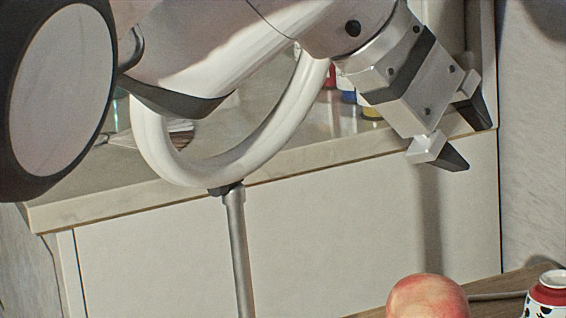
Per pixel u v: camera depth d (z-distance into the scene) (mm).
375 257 1542
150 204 1412
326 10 875
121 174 1429
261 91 1647
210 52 870
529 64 1454
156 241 1433
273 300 1510
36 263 1592
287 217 1483
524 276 1451
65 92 492
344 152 1479
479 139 1544
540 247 1519
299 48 1680
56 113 492
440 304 1258
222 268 1473
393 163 1512
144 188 1404
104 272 1422
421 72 1018
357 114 1539
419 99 1013
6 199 505
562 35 1379
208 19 861
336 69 1572
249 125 1537
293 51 1793
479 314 1381
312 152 1464
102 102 521
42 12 481
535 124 1470
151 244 1432
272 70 1723
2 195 501
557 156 1441
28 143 490
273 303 1511
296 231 1493
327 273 1525
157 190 1410
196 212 1440
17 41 473
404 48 1010
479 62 1514
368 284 1550
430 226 1557
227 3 856
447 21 1515
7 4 474
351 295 1547
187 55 870
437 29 1513
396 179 1520
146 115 1049
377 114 1515
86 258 1409
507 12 1475
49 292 1539
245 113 1577
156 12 872
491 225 1589
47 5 483
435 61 1028
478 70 1521
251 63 887
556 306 1308
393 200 1527
